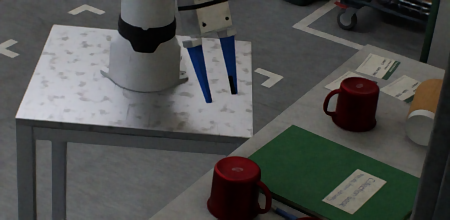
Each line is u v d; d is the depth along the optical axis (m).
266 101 3.642
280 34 4.178
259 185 1.524
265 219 1.564
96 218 2.906
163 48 1.928
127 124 1.830
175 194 3.055
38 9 4.174
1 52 3.790
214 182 1.539
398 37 4.267
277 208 1.578
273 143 1.743
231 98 1.957
